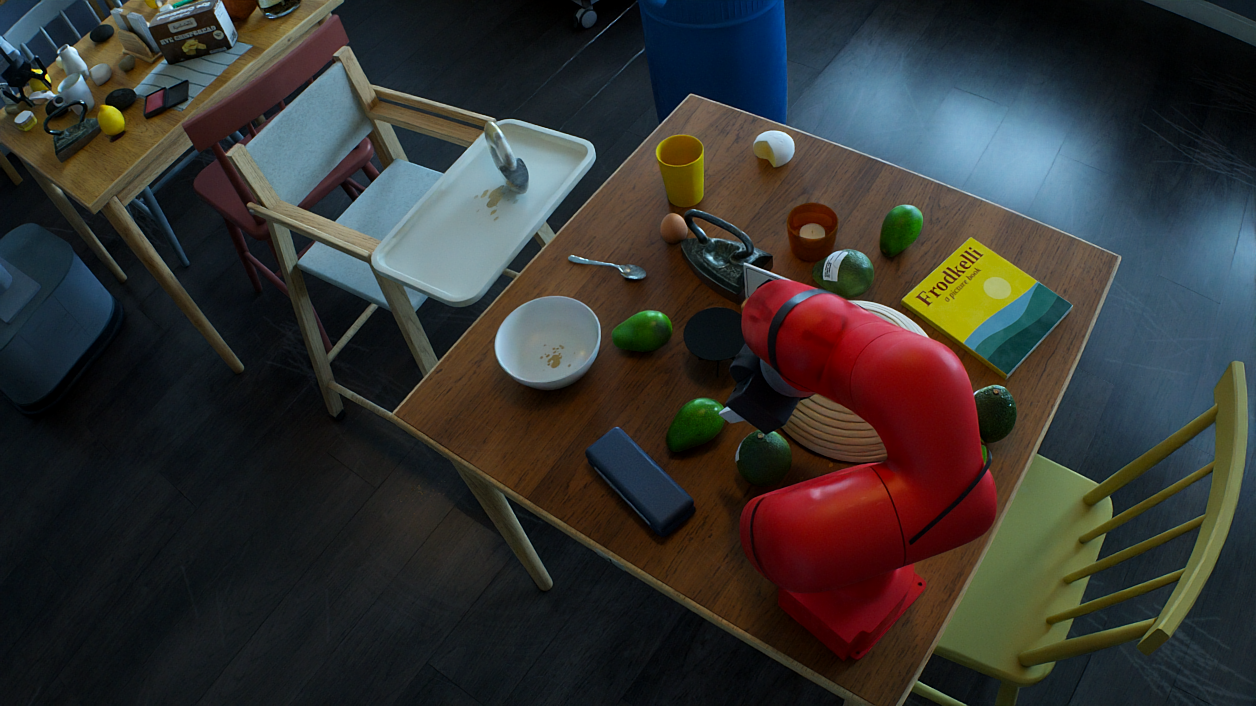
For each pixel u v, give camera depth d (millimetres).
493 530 1990
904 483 624
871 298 1289
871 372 633
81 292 2378
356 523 2049
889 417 620
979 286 1258
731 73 2093
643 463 1151
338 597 1946
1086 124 2440
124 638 1949
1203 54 2566
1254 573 1626
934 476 612
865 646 986
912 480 621
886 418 622
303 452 2187
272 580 1992
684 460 1186
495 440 1247
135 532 2121
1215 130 2361
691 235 1409
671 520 1104
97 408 2385
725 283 1308
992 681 1627
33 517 2196
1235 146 2314
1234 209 2182
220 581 2008
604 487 1181
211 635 1929
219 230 2730
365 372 2302
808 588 638
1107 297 2088
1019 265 1283
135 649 1929
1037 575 1292
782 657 1018
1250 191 2209
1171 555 1693
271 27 2012
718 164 1492
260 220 2006
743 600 1064
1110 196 2270
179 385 2381
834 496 630
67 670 1914
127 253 2755
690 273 1366
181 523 2117
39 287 2285
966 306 1242
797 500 642
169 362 2438
